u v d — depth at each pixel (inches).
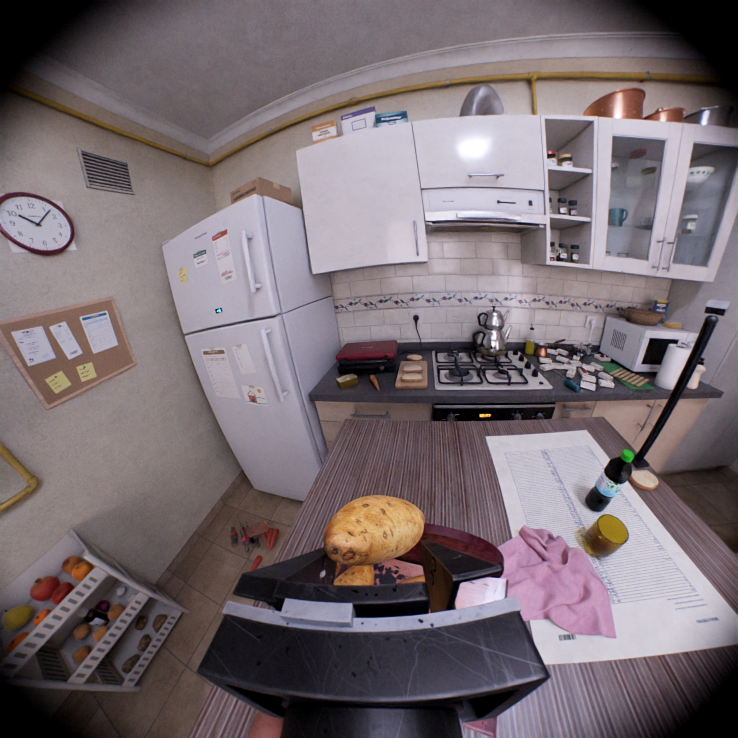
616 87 18.86
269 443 50.29
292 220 37.00
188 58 18.12
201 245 31.69
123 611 19.39
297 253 40.09
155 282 39.45
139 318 36.84
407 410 43.20
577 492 18.69
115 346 31.66
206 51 18.06
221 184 48.45
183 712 15.65
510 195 29.53
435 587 3.40
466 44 21.52
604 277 38.35
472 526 19.22
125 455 33.27
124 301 32.86
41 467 18.59
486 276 48.02
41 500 17.81
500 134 24.22
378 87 30.86
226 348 40.65
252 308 35.43
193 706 16.59
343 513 5.14
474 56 23.22
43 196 15.89
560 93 22.92
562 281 42.69
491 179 28.77
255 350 39.17
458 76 26.47
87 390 26.69
